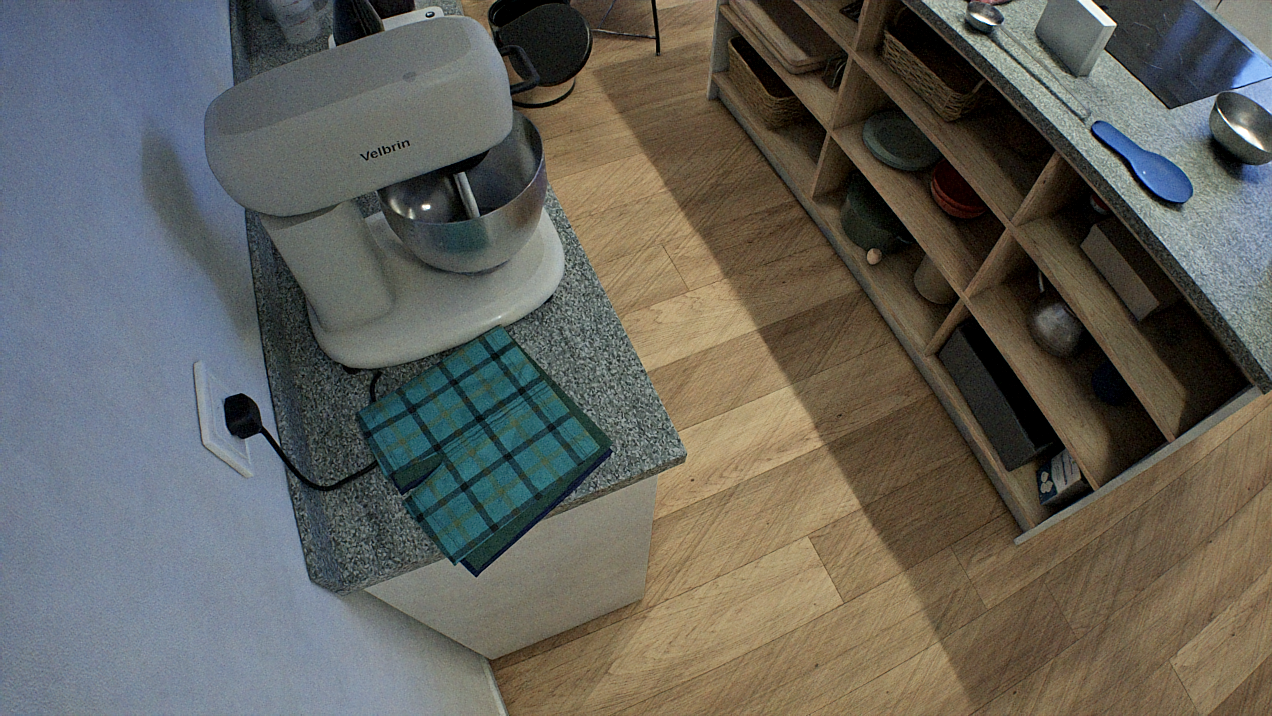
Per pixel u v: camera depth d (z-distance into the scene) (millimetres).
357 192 673
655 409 825
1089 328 1206
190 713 354
